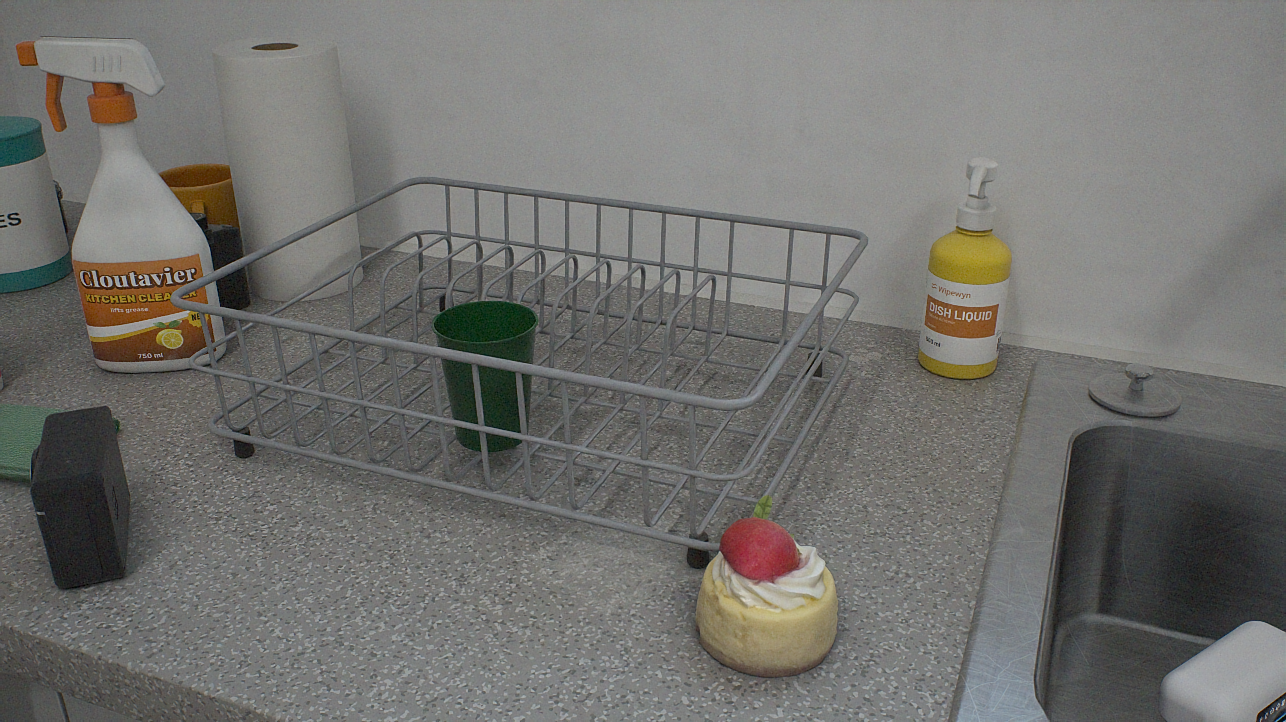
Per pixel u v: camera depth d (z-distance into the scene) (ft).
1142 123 2.918
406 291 3.631
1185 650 2.887
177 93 4.134
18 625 2.125
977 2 2.957
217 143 4.154
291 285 3.535
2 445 2.643
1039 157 3.050
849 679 1.983
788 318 3.422
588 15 3.392
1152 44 2.837
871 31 3.091
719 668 2.010
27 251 3.610
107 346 3.051
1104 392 2.904
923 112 3.122
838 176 3.288
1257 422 2.805
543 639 2.083
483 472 2.619
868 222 3.308
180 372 3.102
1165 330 3.101
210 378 3.068
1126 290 3.099
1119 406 2.850
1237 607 2.862
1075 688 2.762
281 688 1.968
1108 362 3.136
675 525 2.418
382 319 2.950
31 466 2.219
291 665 2.021
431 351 2.262
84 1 4.133
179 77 4.100
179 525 2.426
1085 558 2.940
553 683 1.976
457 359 2.244
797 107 3.255
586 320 3.221
